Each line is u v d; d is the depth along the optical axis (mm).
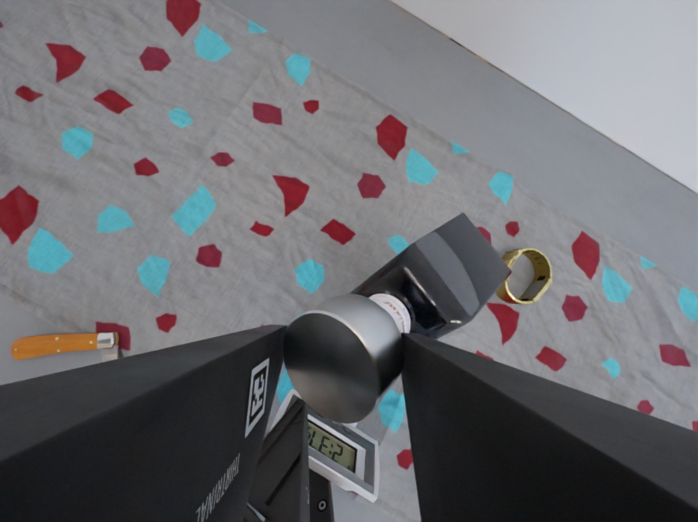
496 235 332
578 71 325
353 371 85
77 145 292
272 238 304
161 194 294
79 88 300
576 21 288
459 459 51
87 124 296
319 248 309
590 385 315
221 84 319
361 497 273
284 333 104
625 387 330
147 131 302
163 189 295
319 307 91
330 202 317
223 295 291
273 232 305
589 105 350
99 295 276
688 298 355
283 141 319
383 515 283
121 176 294
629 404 328
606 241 352
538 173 354
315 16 345
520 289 330
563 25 296
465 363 57
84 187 288
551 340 327
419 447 75
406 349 98
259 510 166
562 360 325
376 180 326
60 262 277
